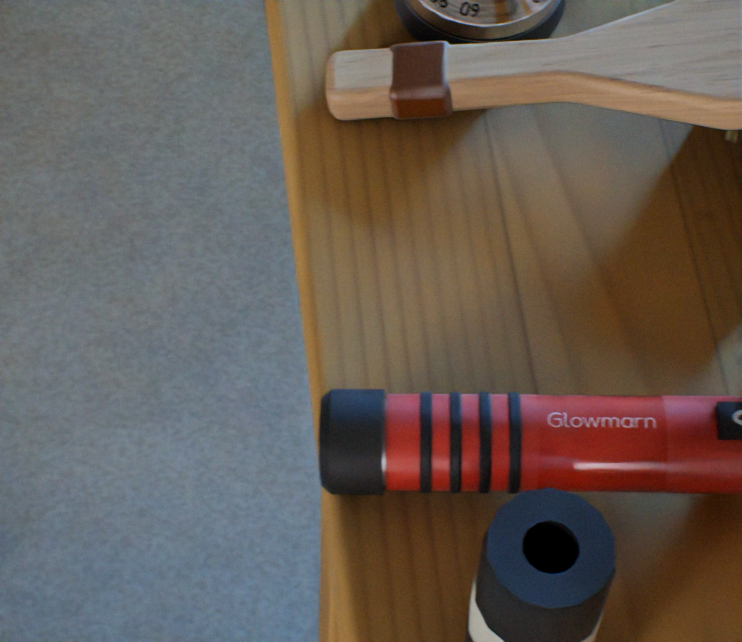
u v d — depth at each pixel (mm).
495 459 437
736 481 438
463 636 438
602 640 438
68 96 1602
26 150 1571
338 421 438
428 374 474
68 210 1540
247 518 1399
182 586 1369
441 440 437
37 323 1483
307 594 1369
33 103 1597
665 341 482
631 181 508
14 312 1487
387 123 516
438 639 437
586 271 492
